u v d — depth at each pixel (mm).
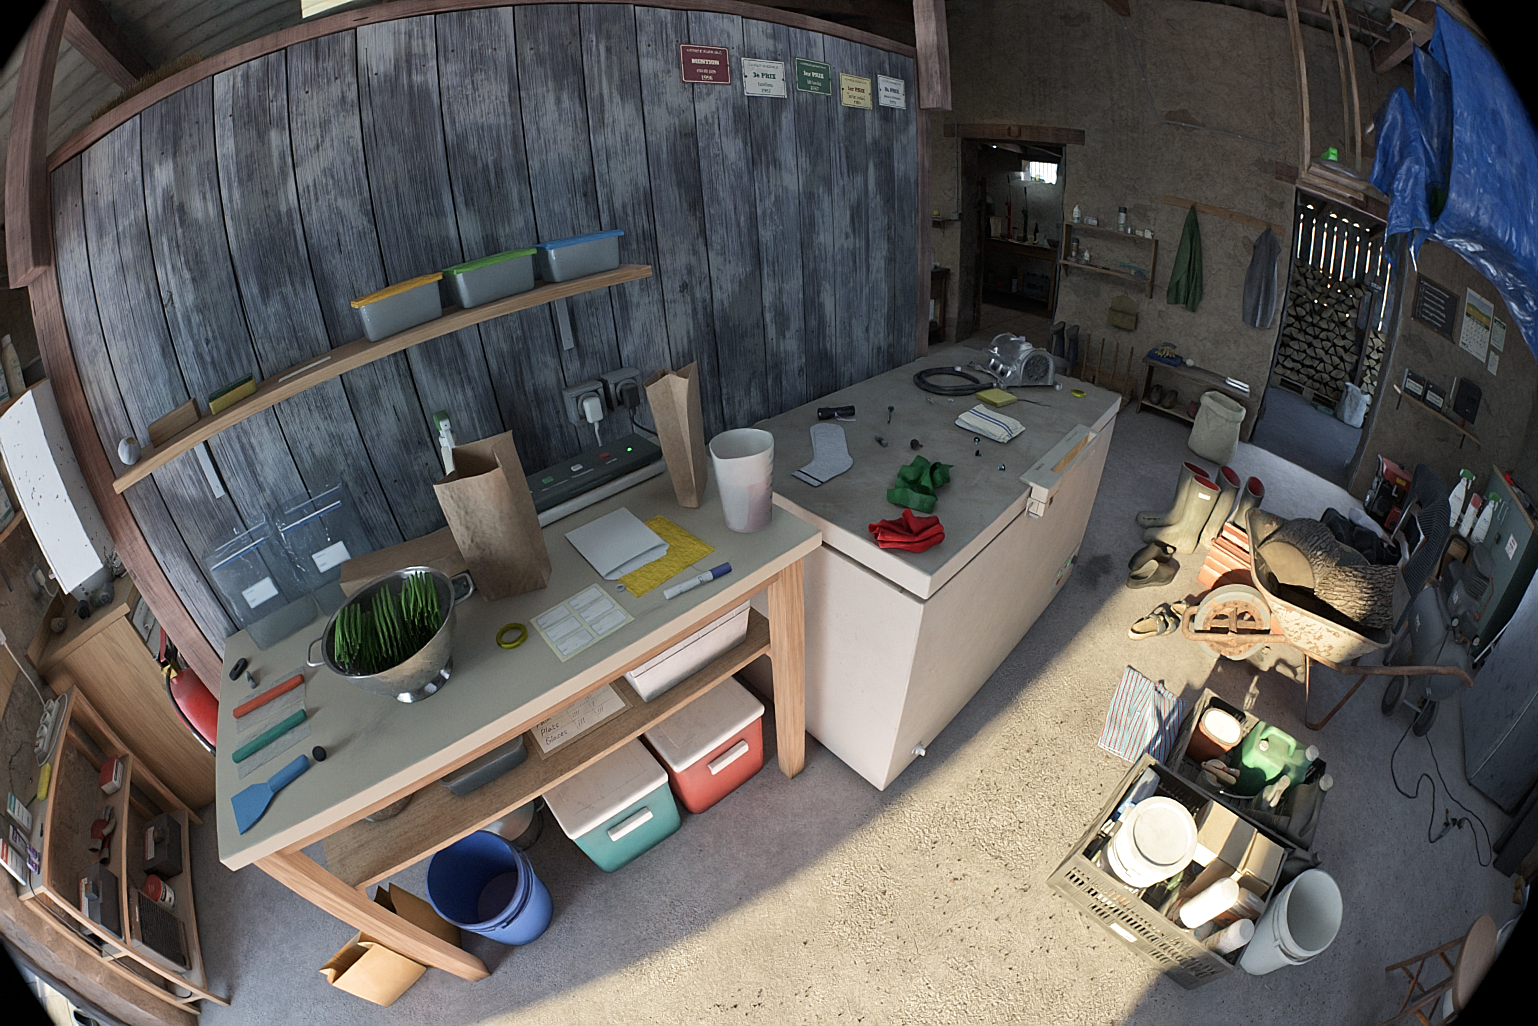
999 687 1677
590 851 1124
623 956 1026
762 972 991
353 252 753
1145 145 2676
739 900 1166
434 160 776
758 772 1500
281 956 776
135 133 298
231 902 854
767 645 1199
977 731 1544
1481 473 1145
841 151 1402
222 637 773
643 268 980
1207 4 1580
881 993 912
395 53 608
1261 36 1413
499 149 850
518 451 1164
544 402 1162
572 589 901
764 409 1625
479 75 743
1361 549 1243
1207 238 2657
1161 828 868
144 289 462
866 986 934
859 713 1302
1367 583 973
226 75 391
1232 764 1146
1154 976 742
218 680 774
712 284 1327
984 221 4677
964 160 3978
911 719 1241
